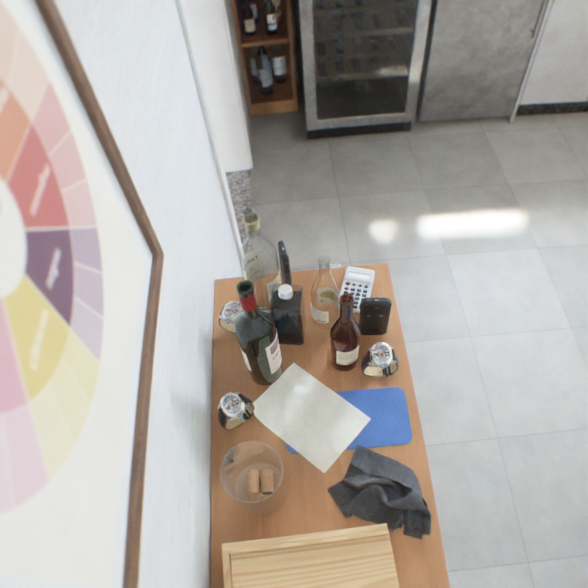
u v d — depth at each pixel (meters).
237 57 2.348
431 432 1.761
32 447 0.328
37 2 0.365
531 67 2.300
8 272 0.316
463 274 2.099
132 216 0.585
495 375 1.848
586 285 2.014
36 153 0.361
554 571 1.482
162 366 0.700
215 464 0.951
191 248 0.959
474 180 2.387
